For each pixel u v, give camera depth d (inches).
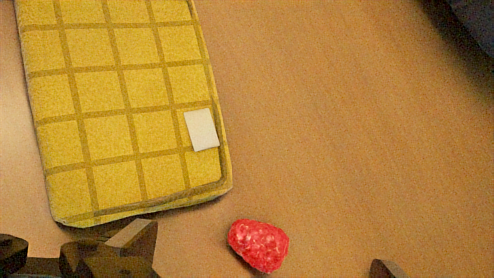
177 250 7.31
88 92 6.56
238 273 7.65
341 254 8.56
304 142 8.78
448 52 11.04
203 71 7.41
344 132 9.23
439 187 9.96
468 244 9.93
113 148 6.55
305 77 9.13
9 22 7.03
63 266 4.25
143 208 6.59
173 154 6.98
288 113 8.77
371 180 9.24
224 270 7.56
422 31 10.82
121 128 6.66
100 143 6.47
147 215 7.24
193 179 7.06
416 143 9.97
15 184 6.58
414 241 9.34
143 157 6.75
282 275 7.97
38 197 6.66
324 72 9.36
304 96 9.02
